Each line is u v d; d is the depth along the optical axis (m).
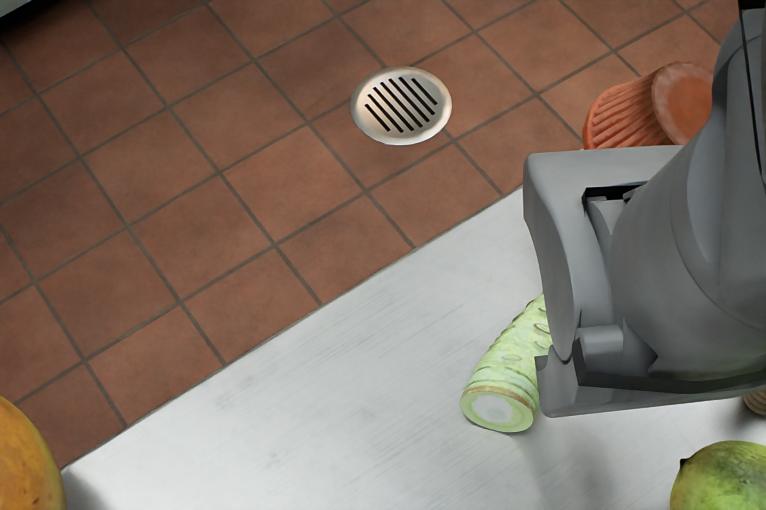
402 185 1.672
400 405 0.546
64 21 1.819
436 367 0.554
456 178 1.675
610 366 0.385
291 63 1.768
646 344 0.381
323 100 1.737
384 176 1.678
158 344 1.575
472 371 0.553
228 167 1.690
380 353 0.557
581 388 0.392
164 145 1.710
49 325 1.590
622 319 0.377
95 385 1.551
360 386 0.551
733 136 0.261
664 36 1.783
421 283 0.572
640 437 0.538
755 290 0.251
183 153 1.703
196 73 1.765
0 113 1.745
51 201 1.674
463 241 0.582
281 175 1.683
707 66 1.757
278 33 1.794
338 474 0.533
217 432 0.542
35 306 1.603
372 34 1.789
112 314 1.595
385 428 0.542
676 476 0.492
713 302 0.306
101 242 1.643
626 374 0.390
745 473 0.467
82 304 1.602
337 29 1.795
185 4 1.825
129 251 1.635
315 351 0.558
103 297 1.606
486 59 1.765
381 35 1.788
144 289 1.610
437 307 0.567
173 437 0.542
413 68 1.758
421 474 0.532
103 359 1.567
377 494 0.529
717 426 0.539
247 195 1.670
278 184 1.676
